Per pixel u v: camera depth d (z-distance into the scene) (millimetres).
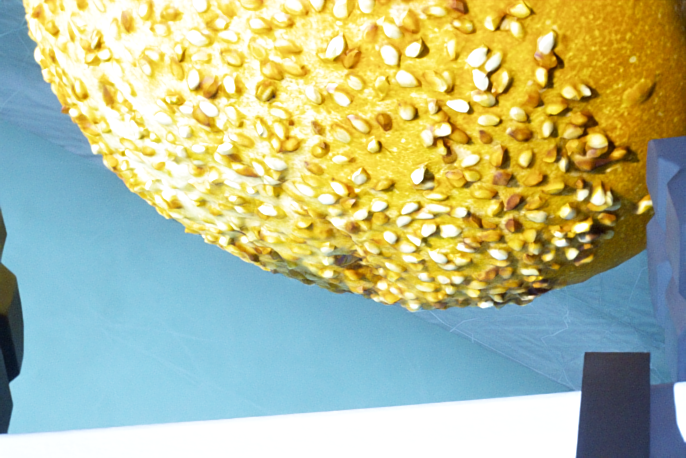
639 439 107
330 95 166
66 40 181
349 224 179
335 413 117
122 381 294
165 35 169
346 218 179
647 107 172
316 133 169
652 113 173
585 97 168
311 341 306
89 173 301
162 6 169
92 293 296
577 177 174
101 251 299
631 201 180
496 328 296
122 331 296
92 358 294
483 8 162
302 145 171
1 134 298
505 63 164
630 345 282
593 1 165
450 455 111
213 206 187
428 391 310
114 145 188
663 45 171
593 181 175
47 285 294
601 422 109
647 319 271
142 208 303
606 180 176
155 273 300
